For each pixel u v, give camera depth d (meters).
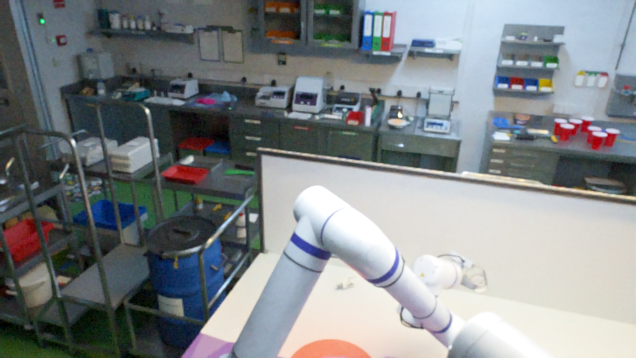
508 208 1.820
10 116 3.565
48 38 4.366
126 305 2.293
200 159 3.065
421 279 1.443
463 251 1.957
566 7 3.631
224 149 4.411
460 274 1.512
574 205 1.738
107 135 4.662
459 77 4.036
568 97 3.891
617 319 1.871
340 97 4.090
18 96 3.350
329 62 4.350
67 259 3.448
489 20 3.823
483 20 3.835
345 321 1.840
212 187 2.709
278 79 4.517
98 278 2.547
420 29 4.003
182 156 4.540
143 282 2.460
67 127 4.774
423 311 1.220
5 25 3.204
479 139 4.246
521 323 1.852
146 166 2.981
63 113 4.698
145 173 2.914
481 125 4.189
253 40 4.475
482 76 4.016
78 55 4.788
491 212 1.848
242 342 1.136
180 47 4.728
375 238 0.995
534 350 0.615
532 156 3.493
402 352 1.694
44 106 4.529
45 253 2.287
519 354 0.609
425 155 4.456
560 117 3.900
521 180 2.618
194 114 4.812
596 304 1.872
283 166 2.056
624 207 1.686
